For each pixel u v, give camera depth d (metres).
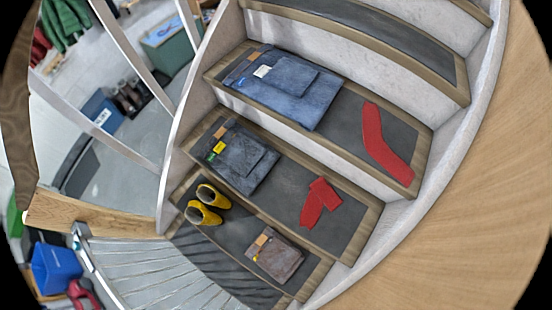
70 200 0.375
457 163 0.344
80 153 1.368
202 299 0.922
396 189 0.457
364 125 0.514
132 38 1.343
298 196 0.634
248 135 0.720
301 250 0.727
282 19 0.544
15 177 0.161
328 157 0.615
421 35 0.436
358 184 0.636
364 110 0.536
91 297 0.727
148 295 0.896
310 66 0.601
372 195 0.626
